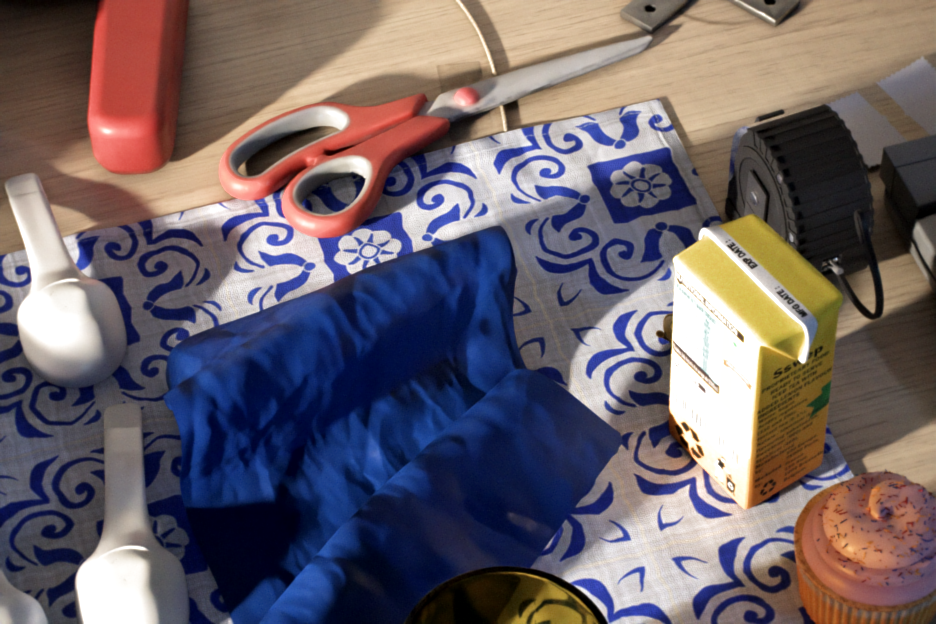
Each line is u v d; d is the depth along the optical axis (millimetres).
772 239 1014
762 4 1250
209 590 1039
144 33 1202
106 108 1171
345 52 1242
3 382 1114
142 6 1213
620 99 1217
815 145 1101
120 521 1046
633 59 1234
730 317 991
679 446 1082
